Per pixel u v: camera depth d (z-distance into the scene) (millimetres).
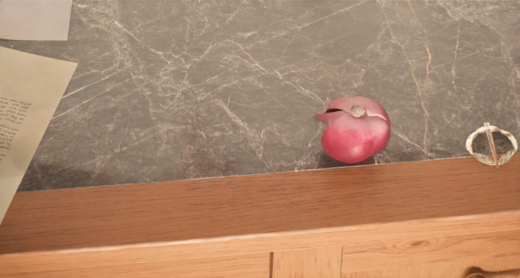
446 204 1146
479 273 1224
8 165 1165
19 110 1212
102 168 1166
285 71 1255
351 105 1182
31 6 1309
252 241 1123
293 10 1314
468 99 1234
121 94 1229
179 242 1113
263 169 1169
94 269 1152
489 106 1228
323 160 1178
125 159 1174
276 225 1127
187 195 1148
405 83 1247
